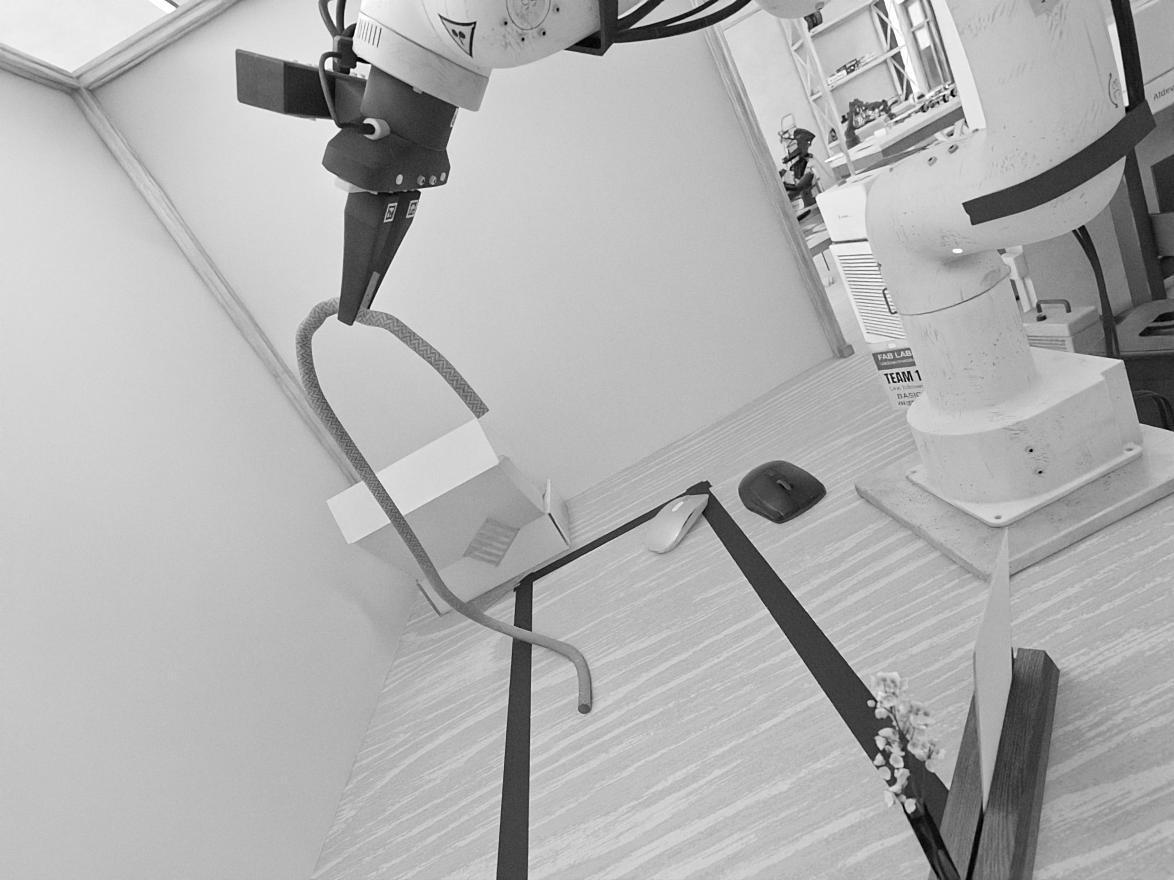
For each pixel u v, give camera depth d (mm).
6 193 613
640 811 431
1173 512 430
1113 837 289
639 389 1014
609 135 902
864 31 6774
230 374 825
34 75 742
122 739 448
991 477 486
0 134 648
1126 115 339
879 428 740
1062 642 387
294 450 880
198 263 879
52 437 521
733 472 831
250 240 893
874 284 2320
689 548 713
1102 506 448
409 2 318
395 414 986
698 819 403
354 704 716
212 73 831
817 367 1022
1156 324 1240
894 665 433
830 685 445
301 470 870
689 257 962
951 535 498
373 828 555
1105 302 521
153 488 597
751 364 1021
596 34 346
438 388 981
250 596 646
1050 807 312
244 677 583
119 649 481
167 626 533
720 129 915
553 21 311
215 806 489
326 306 438
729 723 460
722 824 392
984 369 469
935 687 403
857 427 769
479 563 868
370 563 919
